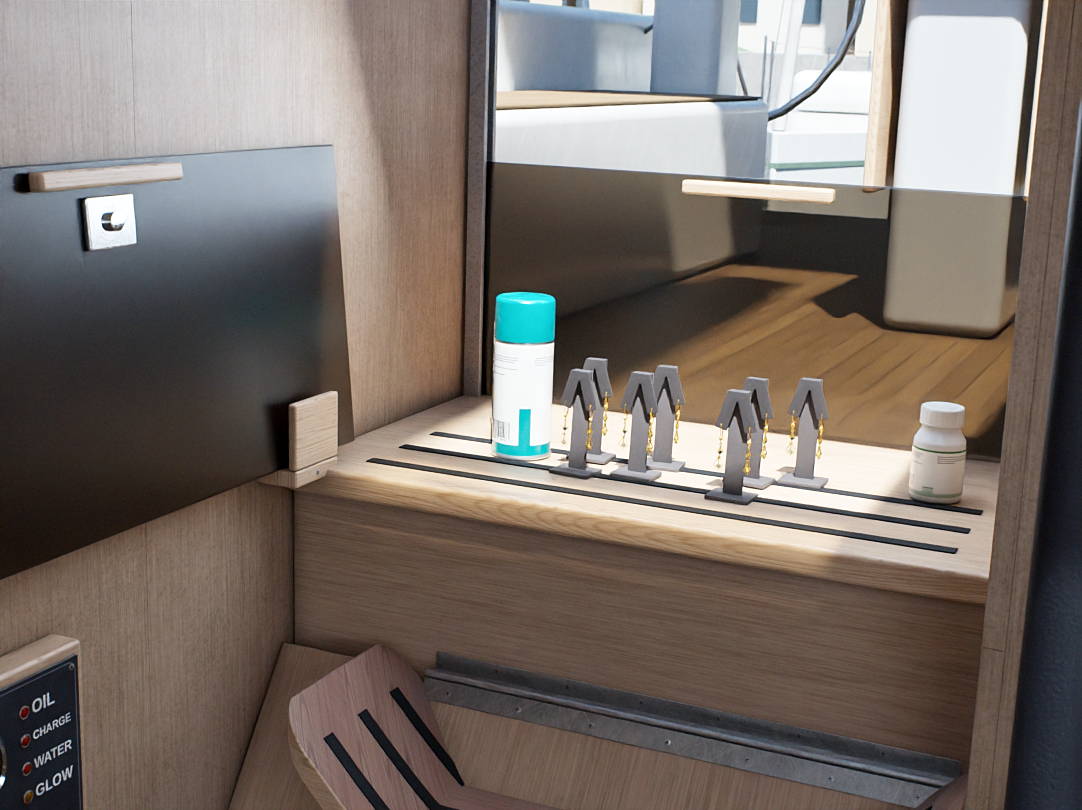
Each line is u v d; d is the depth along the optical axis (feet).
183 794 5.065
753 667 4.824
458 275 6.384
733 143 12.132
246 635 5.286
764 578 4.751
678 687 4.947
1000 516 3.780
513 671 5.190
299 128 5.199
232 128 4.862
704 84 13.737
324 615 5.481
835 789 4.653
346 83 5.430
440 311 6.279
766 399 5.204
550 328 5.420
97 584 4.540
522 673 5.176
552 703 5.058
